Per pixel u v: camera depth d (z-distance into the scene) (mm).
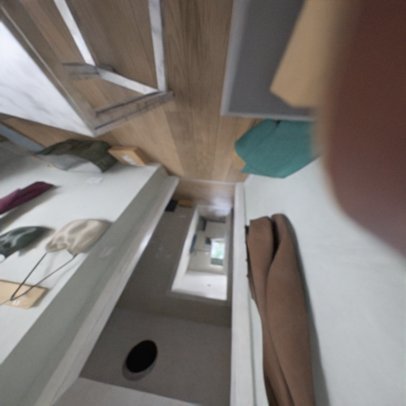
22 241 597
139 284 1529
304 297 349
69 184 947
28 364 451
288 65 70
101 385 522
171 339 1056
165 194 1174
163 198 1138
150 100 409
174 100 604
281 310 295
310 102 57
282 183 577
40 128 910
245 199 1165
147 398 500
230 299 1440
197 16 367
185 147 913
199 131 761
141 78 534
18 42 135
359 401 208
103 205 814
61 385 476
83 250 616
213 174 1238
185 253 2413
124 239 856
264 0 63
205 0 341
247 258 478
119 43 441
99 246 660
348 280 255
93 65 439
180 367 841
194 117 676
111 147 1007
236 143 448
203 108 624
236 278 735
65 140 971
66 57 497
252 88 99
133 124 772
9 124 911
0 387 390
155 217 1011
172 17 374
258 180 911
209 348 1017
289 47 73
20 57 146
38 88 179
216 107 611
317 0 52
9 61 152
